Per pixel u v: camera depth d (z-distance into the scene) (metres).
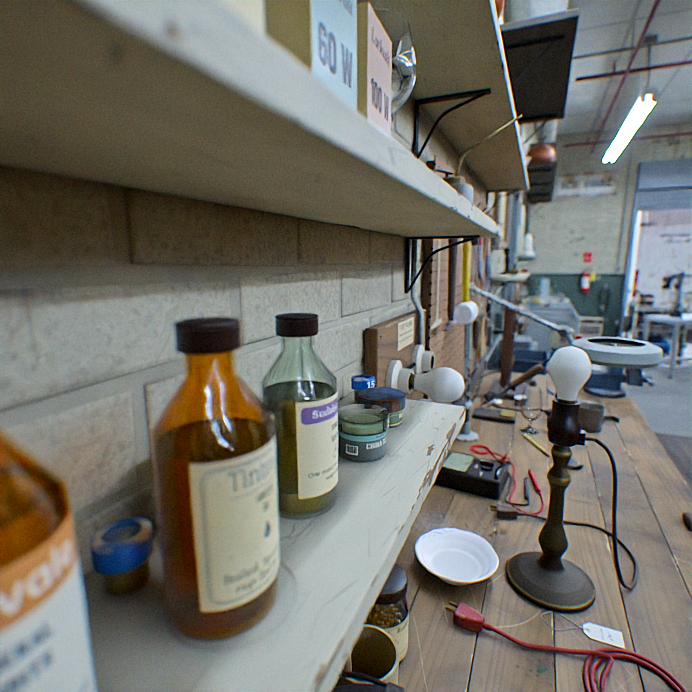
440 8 0.533
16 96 0.125
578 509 0.941
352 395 0.632
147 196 0.296
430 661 0.584
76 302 0.258
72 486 0.264
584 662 0.578
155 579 0.266
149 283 0.307
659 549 0.809
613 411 1.552
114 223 0.279
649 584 0.722
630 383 1.696
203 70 0.109
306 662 0.211
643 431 1.369
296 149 0.185
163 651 0.217
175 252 0.322
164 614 0.240
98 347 0.273
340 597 0.252
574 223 6.976
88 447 0.272
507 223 2.719
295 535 0.309
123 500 0.299
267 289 0.436
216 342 0.210
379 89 0.342
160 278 0.315
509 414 1.463
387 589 0.555
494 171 1.500
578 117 6.009
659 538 0.841
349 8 0.283
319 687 0.202
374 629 0.518
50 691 0.140
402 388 0.730
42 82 0.116
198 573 0.214
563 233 7.064
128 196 0.284
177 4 0.099
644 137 5.847
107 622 0.235
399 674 0.566
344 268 0.607
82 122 0.149
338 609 0.243
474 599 0.691
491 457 1.192
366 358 0.686
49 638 0.139
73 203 0.252
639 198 6.506
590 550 0.807
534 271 7.336
